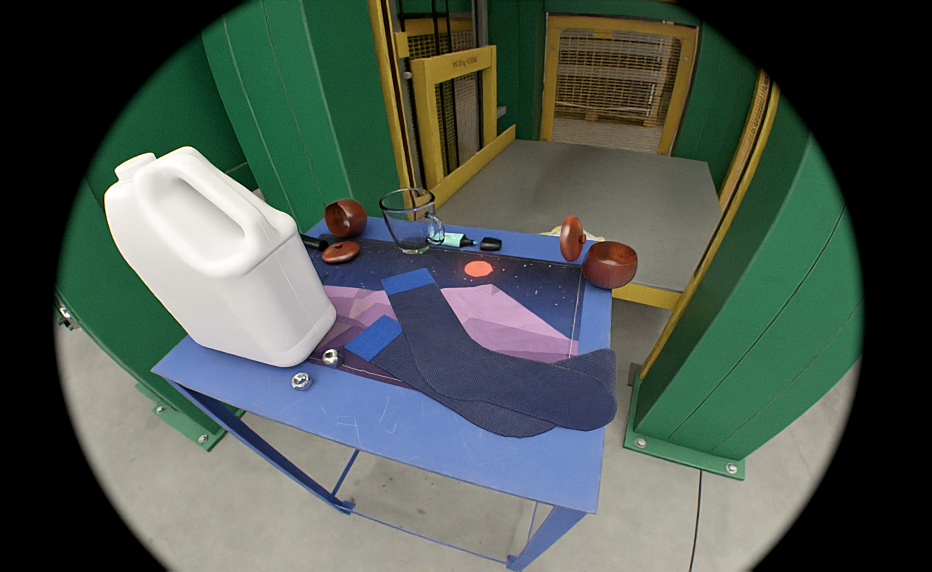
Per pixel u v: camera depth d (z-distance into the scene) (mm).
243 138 870
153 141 783
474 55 1424
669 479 1017
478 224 1380
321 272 570
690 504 952
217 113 917
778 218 512
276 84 711
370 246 622
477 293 507
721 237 802
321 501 1035
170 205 284
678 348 908
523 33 1792
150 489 1051
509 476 312
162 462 1133
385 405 377
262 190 996
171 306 370
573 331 440
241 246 310
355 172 858
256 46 653
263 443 662
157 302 907
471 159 1678
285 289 360
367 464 1123
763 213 567
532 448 331
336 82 708
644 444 1090
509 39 1843
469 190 1627
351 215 599
